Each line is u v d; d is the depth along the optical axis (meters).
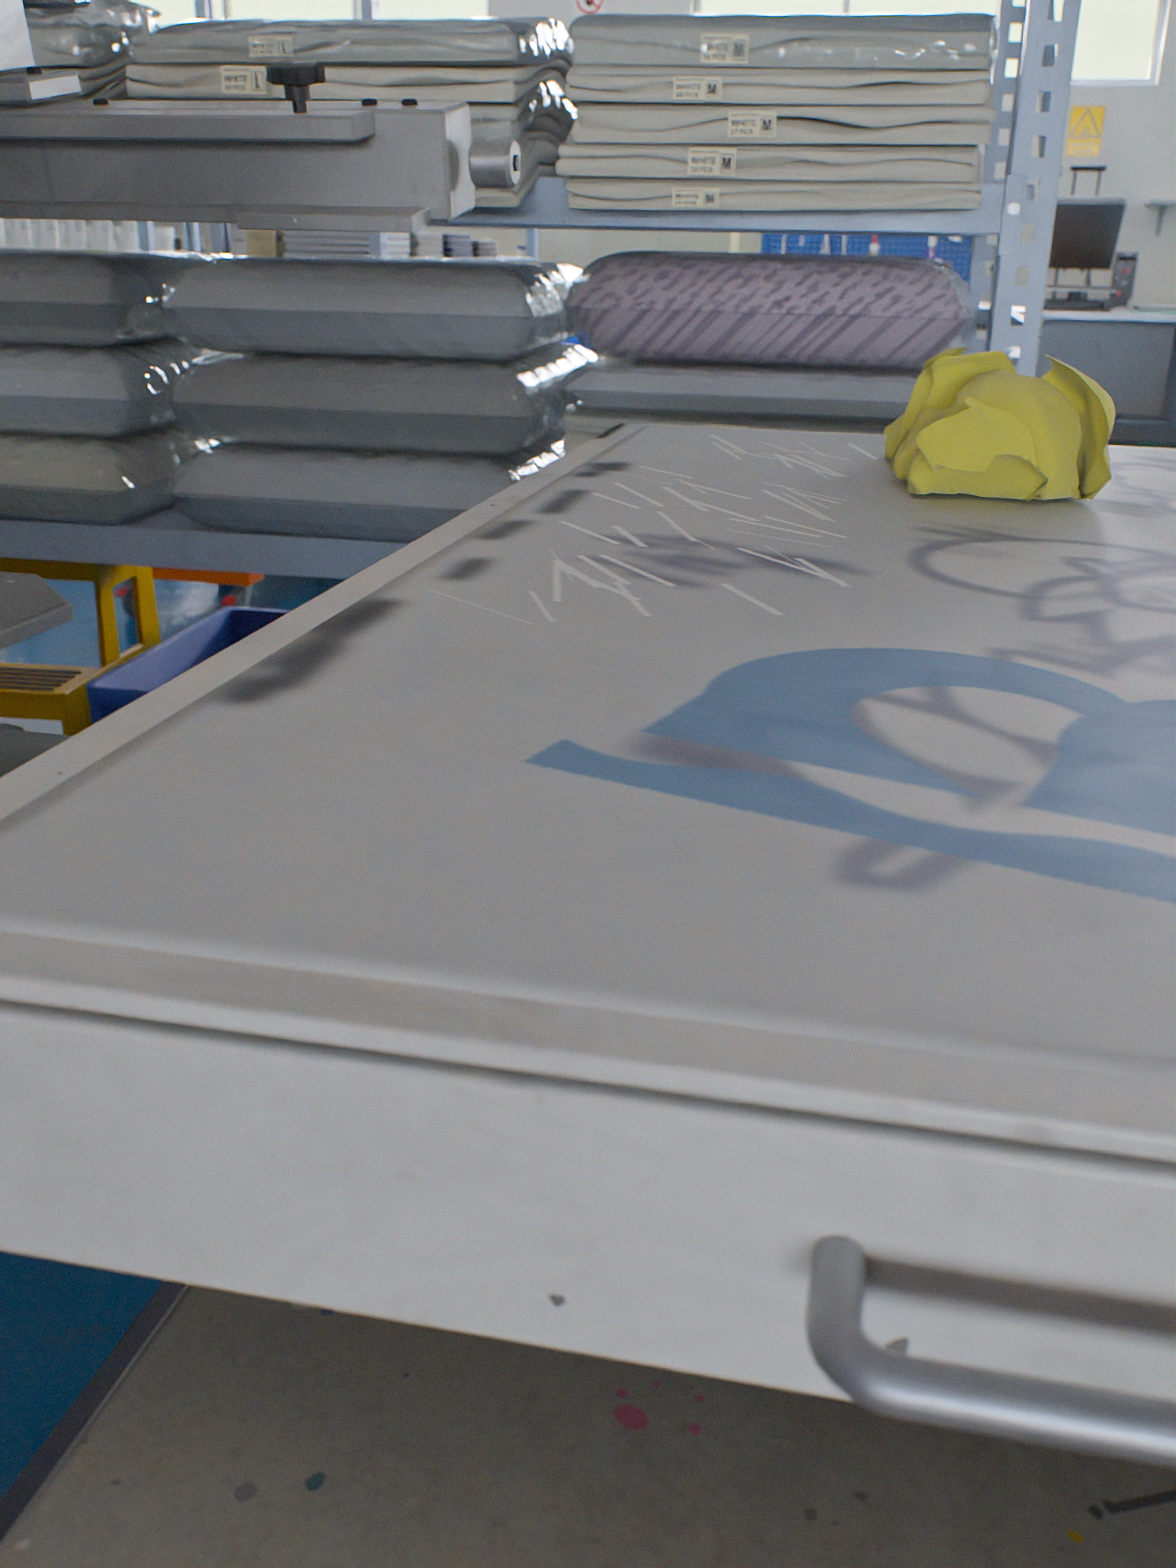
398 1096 0.271
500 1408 0.336
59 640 4.108
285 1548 0.299
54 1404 1.435
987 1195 0.251
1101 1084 0.256
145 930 0.304
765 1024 0.273
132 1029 0.281
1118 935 0.311
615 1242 0.272
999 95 2.213
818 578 0.640
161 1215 0.295
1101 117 8.400
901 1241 0.258
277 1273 0.294
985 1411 0.225
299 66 0.927
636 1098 0.262
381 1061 0.272
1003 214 1.767
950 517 0.793
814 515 0.790
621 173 1.742
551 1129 0.266
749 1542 0.303
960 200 1.714
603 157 1.755
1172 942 0.309
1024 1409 0.224
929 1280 0.260
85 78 1.820
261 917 0.311
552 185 1.859
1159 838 0.364
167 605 4.519
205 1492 0.312
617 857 0.345
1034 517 0.798
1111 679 0.498
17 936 0.301
